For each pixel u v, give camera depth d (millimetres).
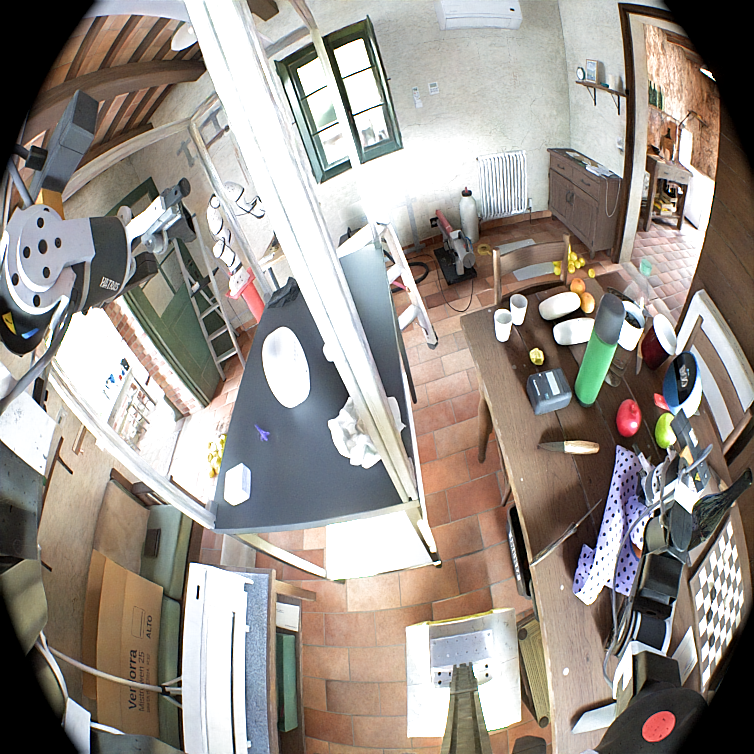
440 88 1640
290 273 2756
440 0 983
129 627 651
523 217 2442
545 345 697
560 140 1785
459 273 2154
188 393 2385
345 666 987
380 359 670
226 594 756
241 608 785
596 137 1345
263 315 1051
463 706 267
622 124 945
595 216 1529
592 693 221
